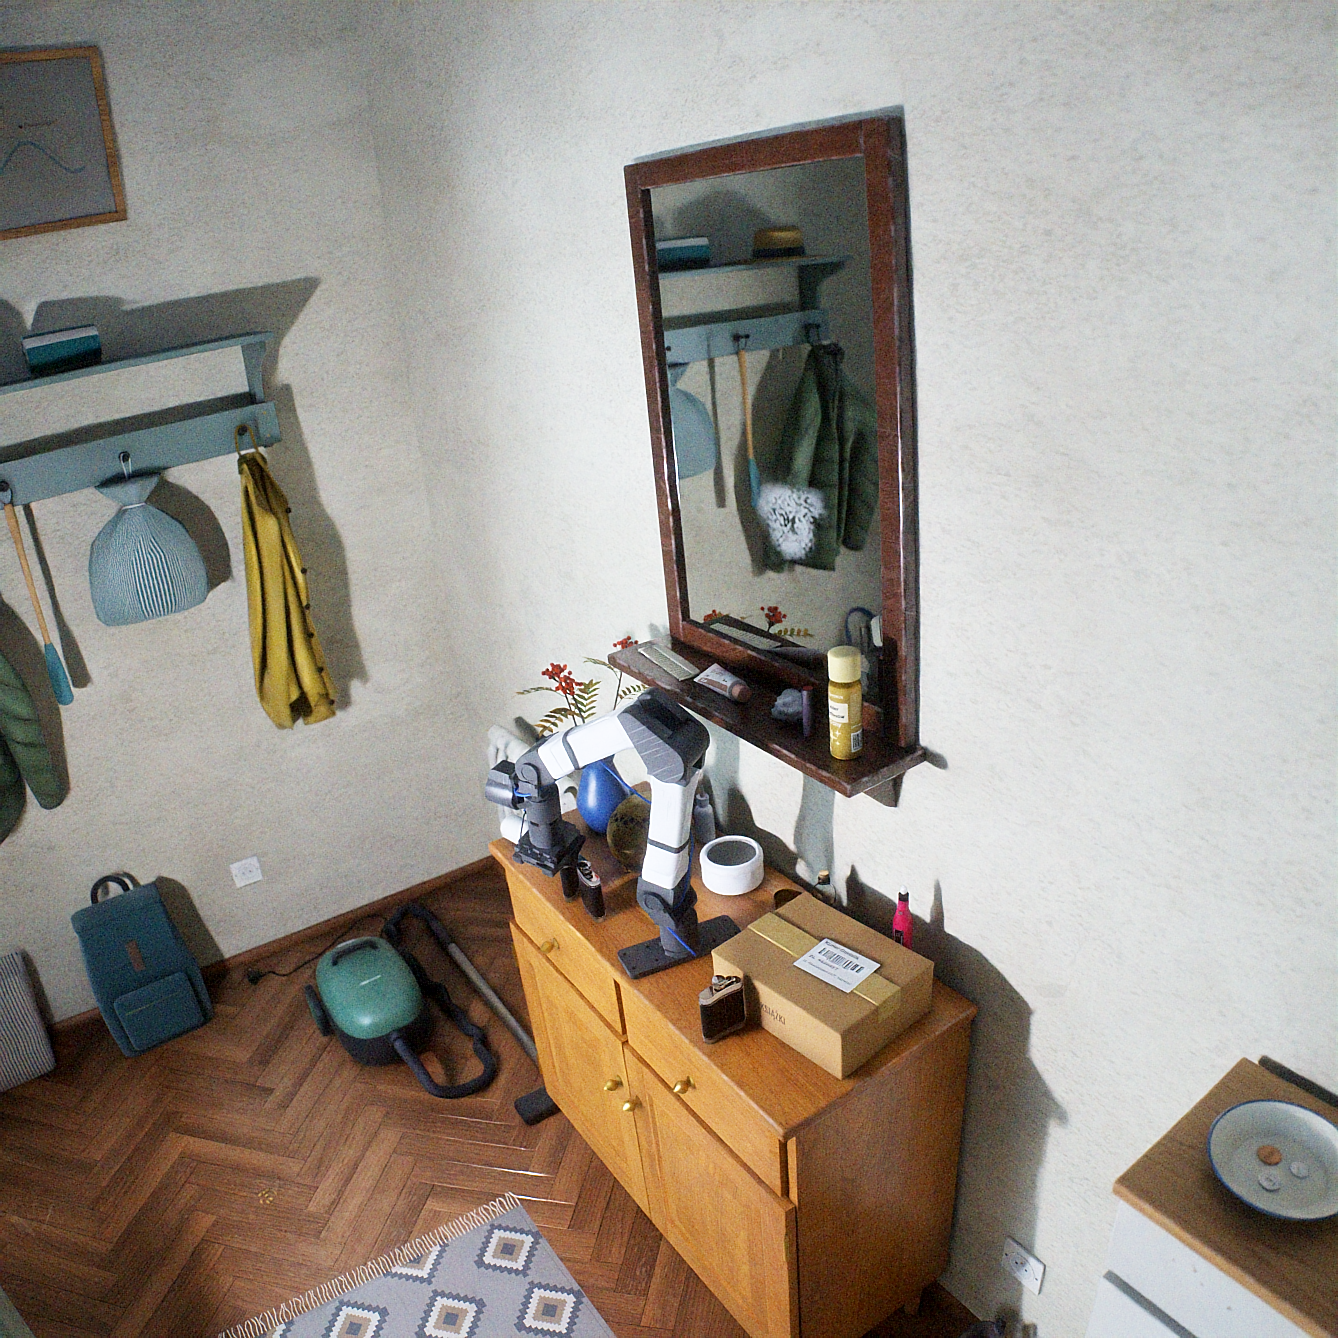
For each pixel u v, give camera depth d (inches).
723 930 65.11
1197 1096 45.27
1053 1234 57.31
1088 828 47.38
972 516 48.29
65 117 82.37
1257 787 38.82
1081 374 40.67
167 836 107.76
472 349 92.32
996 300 43.15
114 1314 72.45
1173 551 39.42
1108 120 35.67
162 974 101.60
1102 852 46.99
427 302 98.52
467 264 88.14
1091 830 47.25
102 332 90.54
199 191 91.68
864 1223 58.27
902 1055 53.81
